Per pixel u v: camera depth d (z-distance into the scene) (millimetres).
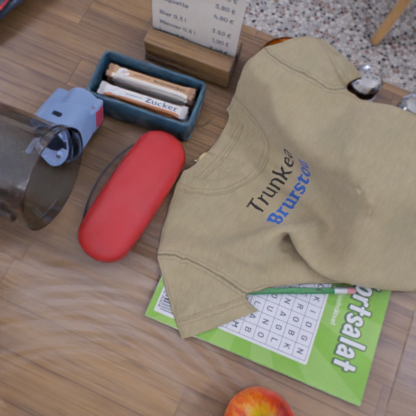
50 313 480
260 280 490
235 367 474
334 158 464
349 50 1510
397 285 486
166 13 529
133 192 483
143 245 507
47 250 500
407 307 502
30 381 459
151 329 480
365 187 446
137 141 506
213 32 529
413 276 493
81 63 572
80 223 511
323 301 493
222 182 526
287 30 1521
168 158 499
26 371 462
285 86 495
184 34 549
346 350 479
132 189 484
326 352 477
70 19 591
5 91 555
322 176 492
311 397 469
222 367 473
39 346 469
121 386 462
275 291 486
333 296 495
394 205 445
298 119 492
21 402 453
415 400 749
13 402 452
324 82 506
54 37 582
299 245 482
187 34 547
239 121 557
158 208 499
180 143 514
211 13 505
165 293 486
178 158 504
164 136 506
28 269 492
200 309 479
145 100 522
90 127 510
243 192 523
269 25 1523
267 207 519
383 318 491
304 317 487
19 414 449
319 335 482
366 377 472
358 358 477
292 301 491
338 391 466
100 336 476
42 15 591
